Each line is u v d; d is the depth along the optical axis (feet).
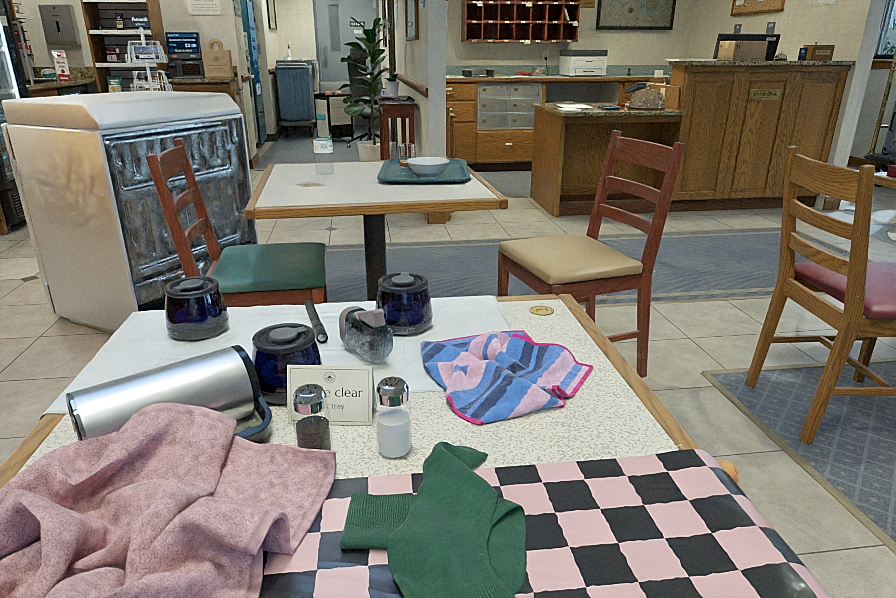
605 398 2.558
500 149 20.307
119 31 18.199
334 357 2.895
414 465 2.145
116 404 2.051
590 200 16.114
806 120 15.087
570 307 3.462
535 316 3.347
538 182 16.339
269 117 27.368
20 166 8.366
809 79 14.699
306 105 28.053
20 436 6.541
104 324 8.734
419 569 1.678
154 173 5.943
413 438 2.295
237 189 9.704
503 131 20.127
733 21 19.123
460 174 7.095
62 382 7.605
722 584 1.661
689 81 14.327
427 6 12.836
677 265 11.739
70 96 8.848
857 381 7.553
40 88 15.464
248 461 2.122
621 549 1.780
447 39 20.603
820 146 15.392
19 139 8.174
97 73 18.560
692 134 14.826
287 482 2.035
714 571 1.703
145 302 8.485
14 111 8.096
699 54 21.092
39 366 7.990
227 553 1.692
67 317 9.103
